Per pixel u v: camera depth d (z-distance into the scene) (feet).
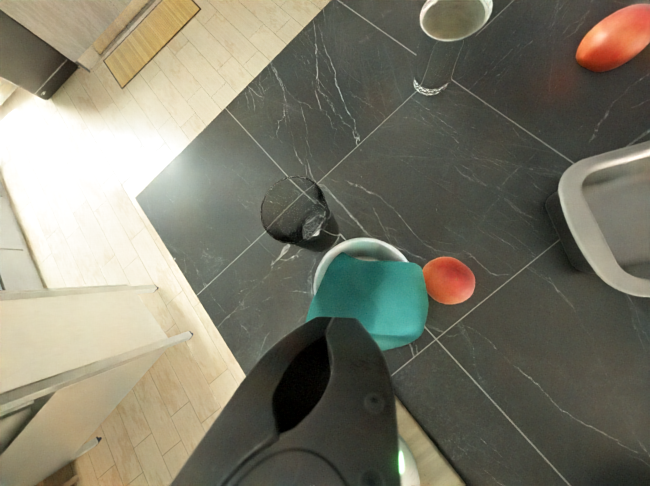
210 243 1.175
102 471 4.472
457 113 0.983
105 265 5.227
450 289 0.749
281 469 0.189
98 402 3.403
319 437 0.209
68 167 6.003
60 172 6.046
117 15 5.873
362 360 0.299
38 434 2.832
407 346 0.897
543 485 0.749
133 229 5.193
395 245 0.963
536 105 0.917
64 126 6.283
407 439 0.817
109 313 3.533
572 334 0.787
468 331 0.857
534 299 0.825
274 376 0.287
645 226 0.781
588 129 0.864
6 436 3.882
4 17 5.092
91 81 6.297
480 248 0.888
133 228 5.198
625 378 0.741
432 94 1.010
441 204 0.944
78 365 2.737
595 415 0.744
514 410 0.793
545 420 0.770
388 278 0.663
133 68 5.964
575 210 0.666
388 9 1.134
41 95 6.288
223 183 1.211
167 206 1.275
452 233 0.919
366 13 1.160
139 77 5.882
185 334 4.258
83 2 5.407
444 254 0.914
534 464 0.761
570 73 0.906
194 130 5.206
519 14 0.984
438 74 0.894
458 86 0.999
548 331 0.803
